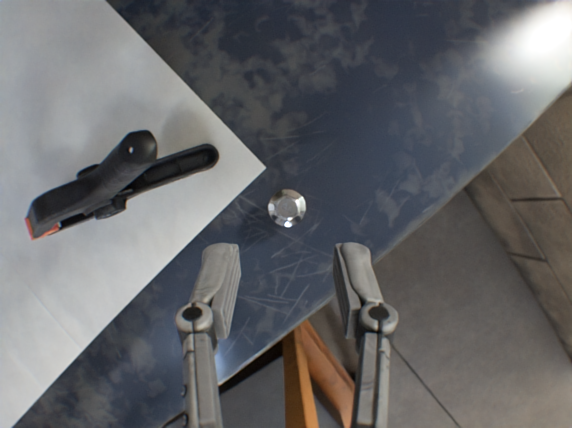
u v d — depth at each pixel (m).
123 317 0.196
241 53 0.194
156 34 0.192
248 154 0.195
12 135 0.190
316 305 0.199
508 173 0.795
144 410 0.197
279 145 0.196
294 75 0.195
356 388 0.093
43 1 0.188
